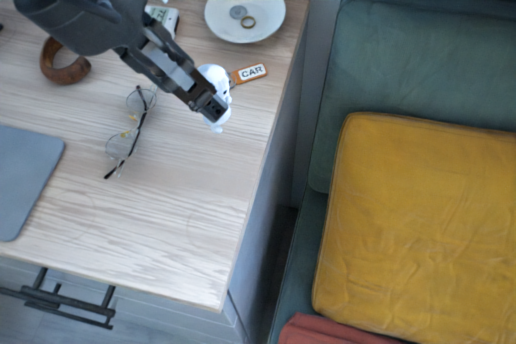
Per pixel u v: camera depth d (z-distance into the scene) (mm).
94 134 543
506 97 579
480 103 594
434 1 553
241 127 540
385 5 549
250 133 536
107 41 289
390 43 563
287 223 1328
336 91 648
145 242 480
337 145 667
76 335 1211
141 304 671
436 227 618
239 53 591
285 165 851
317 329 744
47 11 263
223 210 493
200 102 346
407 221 623
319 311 760
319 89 814
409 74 589
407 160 601
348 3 561
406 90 608
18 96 572
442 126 614
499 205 586
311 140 978
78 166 524
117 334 1208
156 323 939
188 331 906
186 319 697
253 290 768
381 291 682
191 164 520
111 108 559
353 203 651
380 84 614
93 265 471
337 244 691
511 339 657
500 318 647
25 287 539
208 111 381
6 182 513
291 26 608
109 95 568
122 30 287
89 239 484
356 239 661
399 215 619
